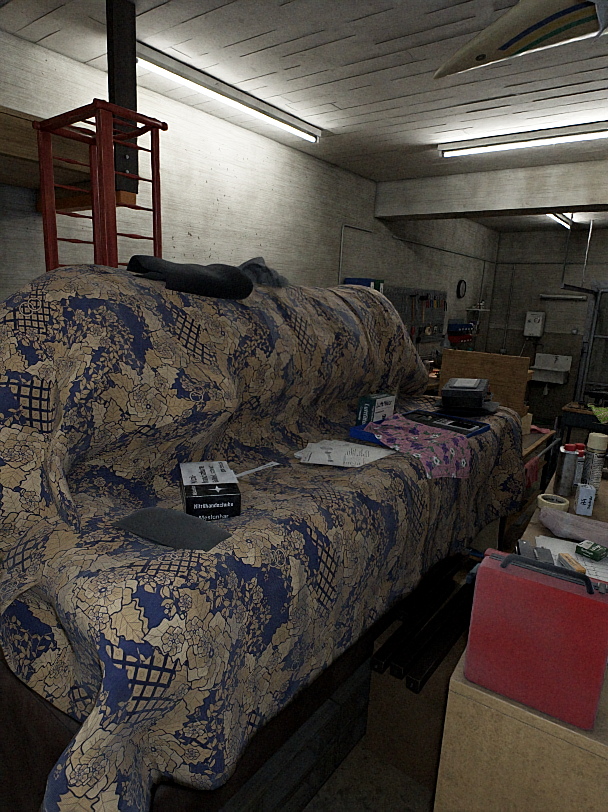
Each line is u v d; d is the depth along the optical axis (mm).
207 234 3592
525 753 929
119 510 1151
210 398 1305
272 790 1701
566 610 863
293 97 3061
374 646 1973
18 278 2663
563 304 7889
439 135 3625
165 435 1282
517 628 912
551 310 8002
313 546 1142
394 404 2270
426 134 3617
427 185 4878
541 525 1706
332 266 4828
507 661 931
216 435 1482
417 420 2091
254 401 1588
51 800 737
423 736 1893
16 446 1069
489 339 8637
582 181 4113
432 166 4467
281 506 1215
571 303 7821
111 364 1144
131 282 1326
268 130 3710
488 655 949
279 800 1669
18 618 1005
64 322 1170
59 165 2058
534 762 922
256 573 1006
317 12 2129
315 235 4548
